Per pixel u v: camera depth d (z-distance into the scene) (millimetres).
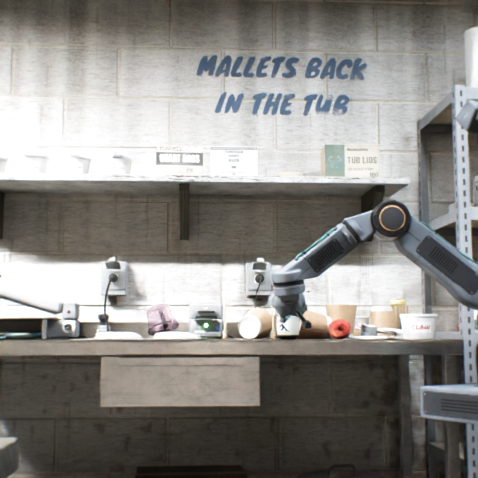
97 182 2709
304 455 2870
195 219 2952
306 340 2298
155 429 2853
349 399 2903
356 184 2746
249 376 2282
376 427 2896
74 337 2725
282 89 3030
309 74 3041
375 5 3095
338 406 2898
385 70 3061
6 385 2842
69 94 2983
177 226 2946
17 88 2975
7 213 2916
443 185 3019
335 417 2893
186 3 3050
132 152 2970
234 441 2862
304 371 2908
